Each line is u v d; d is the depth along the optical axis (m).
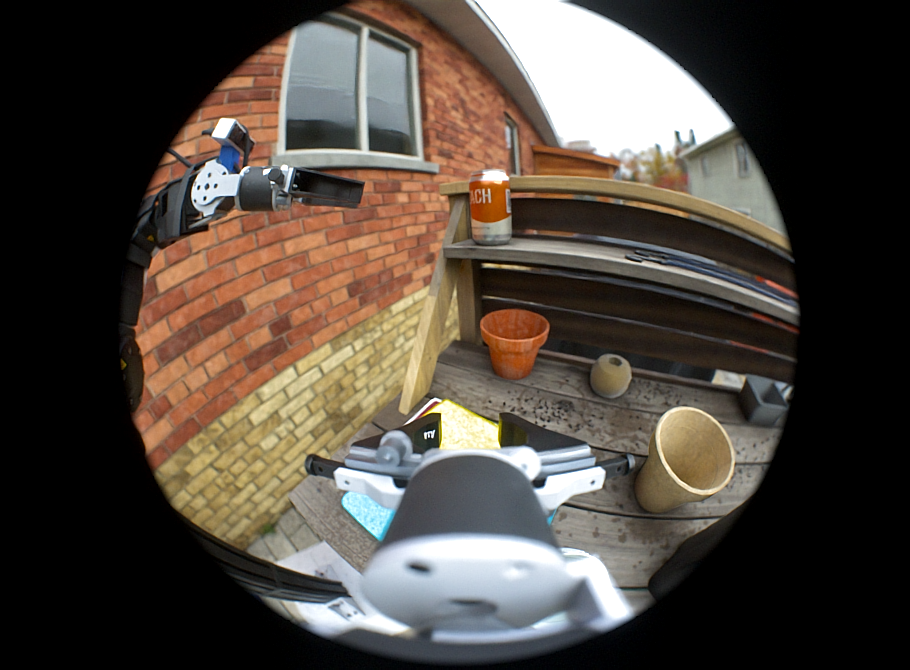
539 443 0.115
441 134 1.418
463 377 0.463
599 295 0.413
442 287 0.412
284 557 0.515
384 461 0.090
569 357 0.513
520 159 3.236
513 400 0.395
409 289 1.521
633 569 0.104
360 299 1.179
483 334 0.416
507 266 3.212
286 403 0.851
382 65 0.877
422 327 0.401
